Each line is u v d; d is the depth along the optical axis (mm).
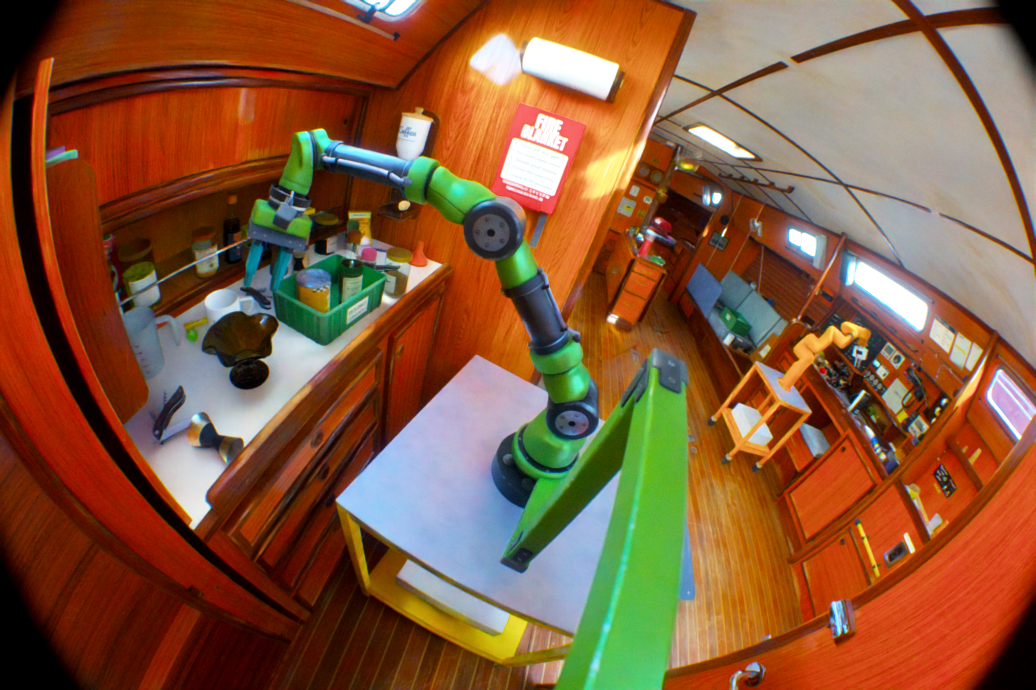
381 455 581
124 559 120
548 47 643
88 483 103
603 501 660
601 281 4352
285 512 477
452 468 617
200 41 218
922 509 783
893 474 981
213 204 695
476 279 1113
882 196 913
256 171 573
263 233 382
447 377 1343
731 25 567
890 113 424
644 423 181
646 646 76
